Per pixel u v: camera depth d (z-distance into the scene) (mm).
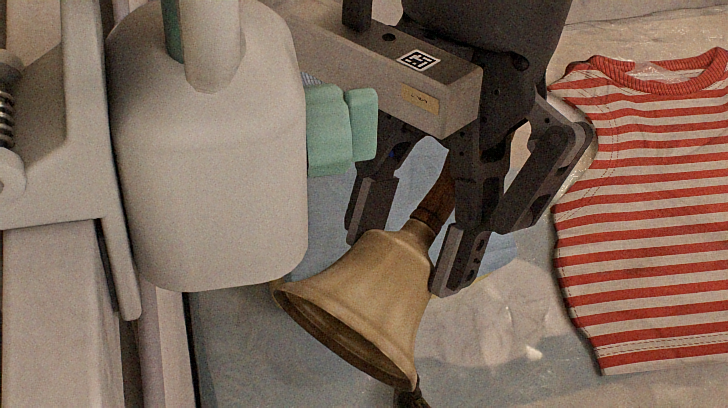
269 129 304
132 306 354
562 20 540
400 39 503
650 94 886
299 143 315
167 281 339
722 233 797
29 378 292
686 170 835
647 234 795
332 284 566
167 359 424
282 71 311
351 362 622
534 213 563
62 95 314
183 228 321
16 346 299
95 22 278
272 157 309
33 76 328
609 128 860
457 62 490
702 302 758
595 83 893
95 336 302
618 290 764
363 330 547
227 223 323
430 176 780
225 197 315
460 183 562
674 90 889
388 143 581
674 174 832
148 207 317
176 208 315
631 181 827
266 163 310
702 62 913
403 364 557
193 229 322
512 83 540
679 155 844
